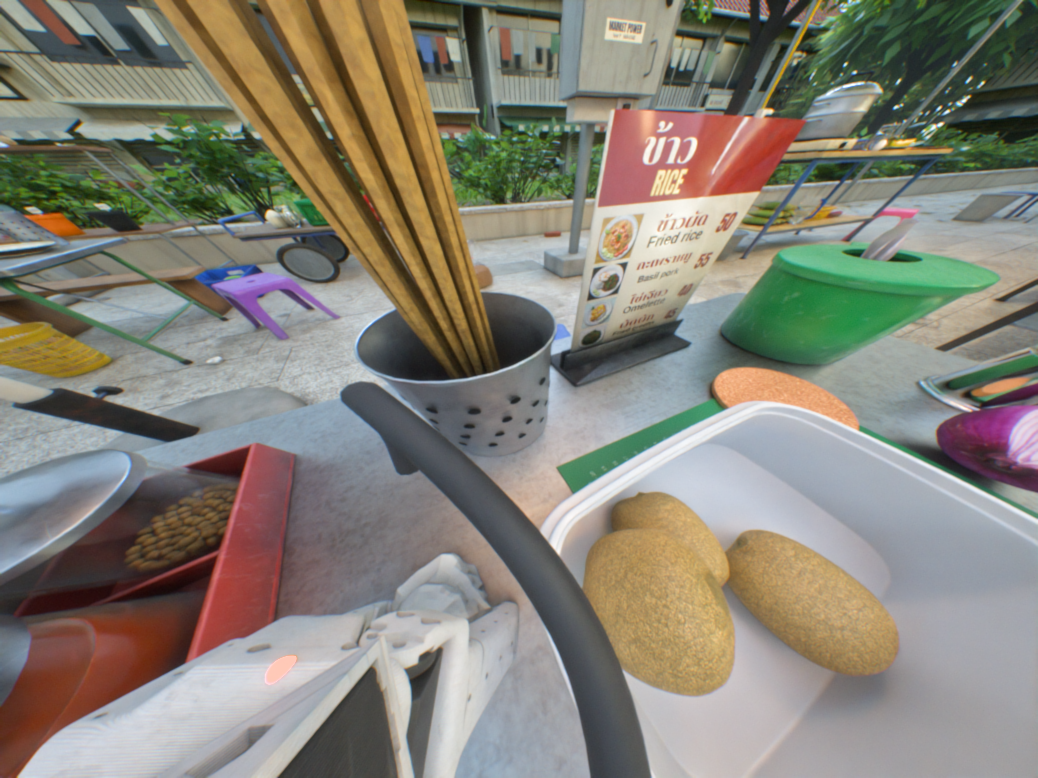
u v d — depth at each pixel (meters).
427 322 0.107
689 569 0.077
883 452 0.114
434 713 0.061
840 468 0.129
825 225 1.981
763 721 0.090
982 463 0.145
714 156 0.132
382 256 0.073
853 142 1.487
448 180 0.078
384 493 0.162
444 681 0.064
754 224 1.961
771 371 0.234
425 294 0.088
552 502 0.155
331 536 0.143
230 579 0.110
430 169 0.063
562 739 0.090
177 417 0.686
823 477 0.137
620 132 0.103
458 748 0.060
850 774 0.072
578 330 0.207
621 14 0.846
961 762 0.065
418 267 0.079
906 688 0.083
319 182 0.055
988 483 0.156
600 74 0.948
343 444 0.193
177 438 0.607
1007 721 0.067
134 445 0.616
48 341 0.974
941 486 0.103
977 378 0.195
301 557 0.136
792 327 0.228
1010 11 1.545
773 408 0.135
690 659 0.061
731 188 0.156
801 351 0.239
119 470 0.103
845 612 0.088
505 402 0.112
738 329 0.274
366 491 0.163
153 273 1.243
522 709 0.095
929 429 0.188
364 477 0.171
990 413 0.150
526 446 0.184
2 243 1.337
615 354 0.267
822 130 1.443
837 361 0.255
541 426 0.180
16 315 1.126
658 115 0.105
